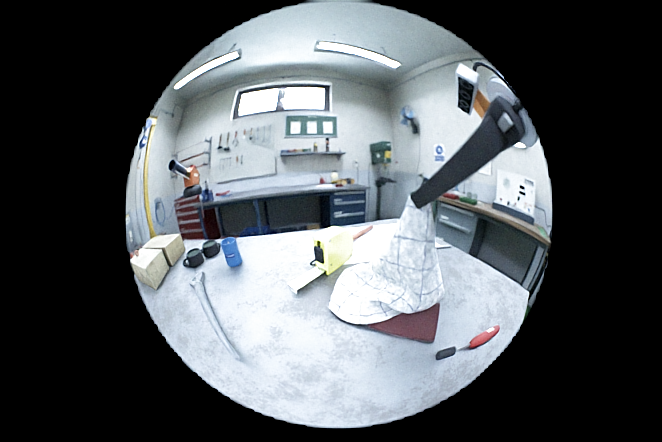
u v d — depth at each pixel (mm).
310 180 2371
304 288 238
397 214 2894
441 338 104
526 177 355
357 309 176
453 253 305
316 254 270
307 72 1731
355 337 142
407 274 165
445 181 116
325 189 1727
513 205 598
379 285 228
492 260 947
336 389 63
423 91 1495
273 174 2150
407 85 1745
